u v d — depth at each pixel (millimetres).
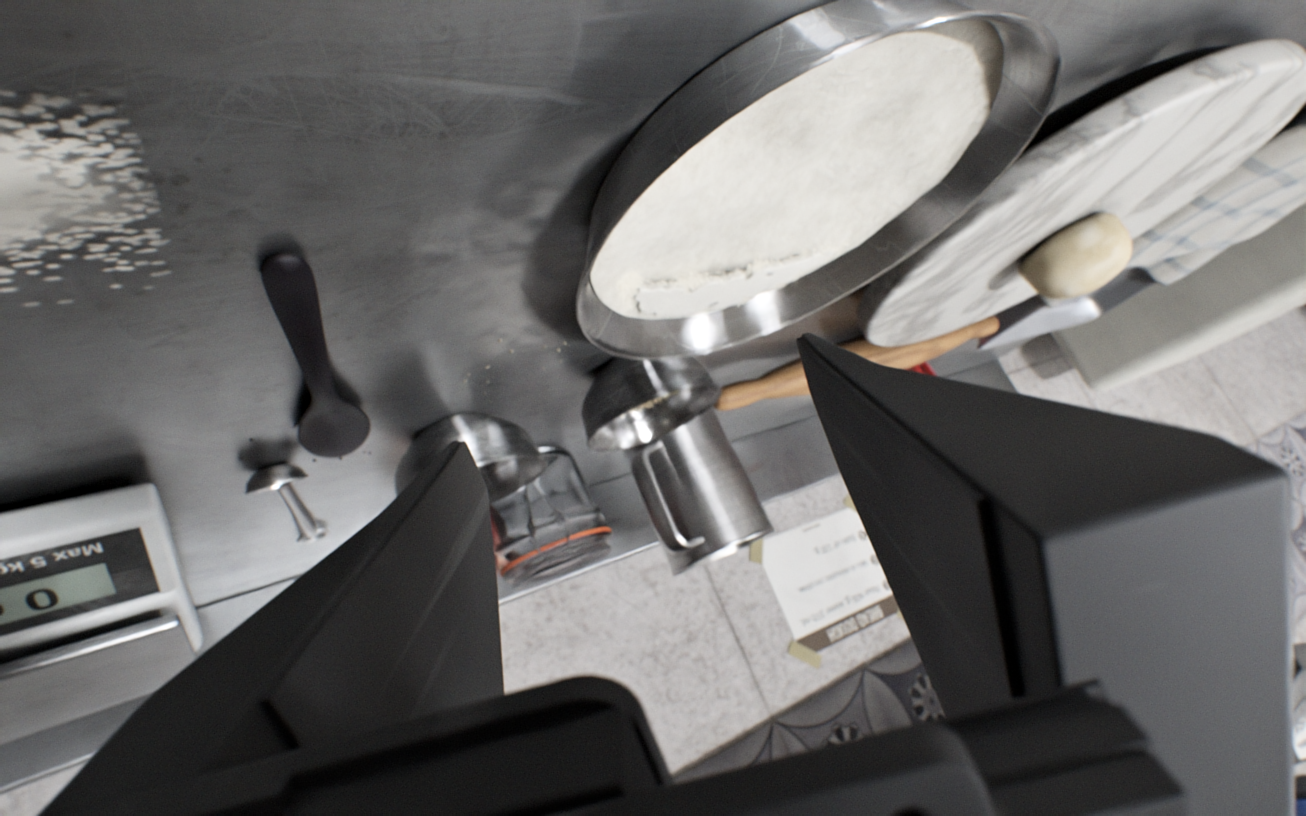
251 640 85
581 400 525
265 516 480
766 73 229
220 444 362
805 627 872
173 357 281
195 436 344
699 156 283
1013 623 69
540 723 58
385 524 107
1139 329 1085
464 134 235
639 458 608
